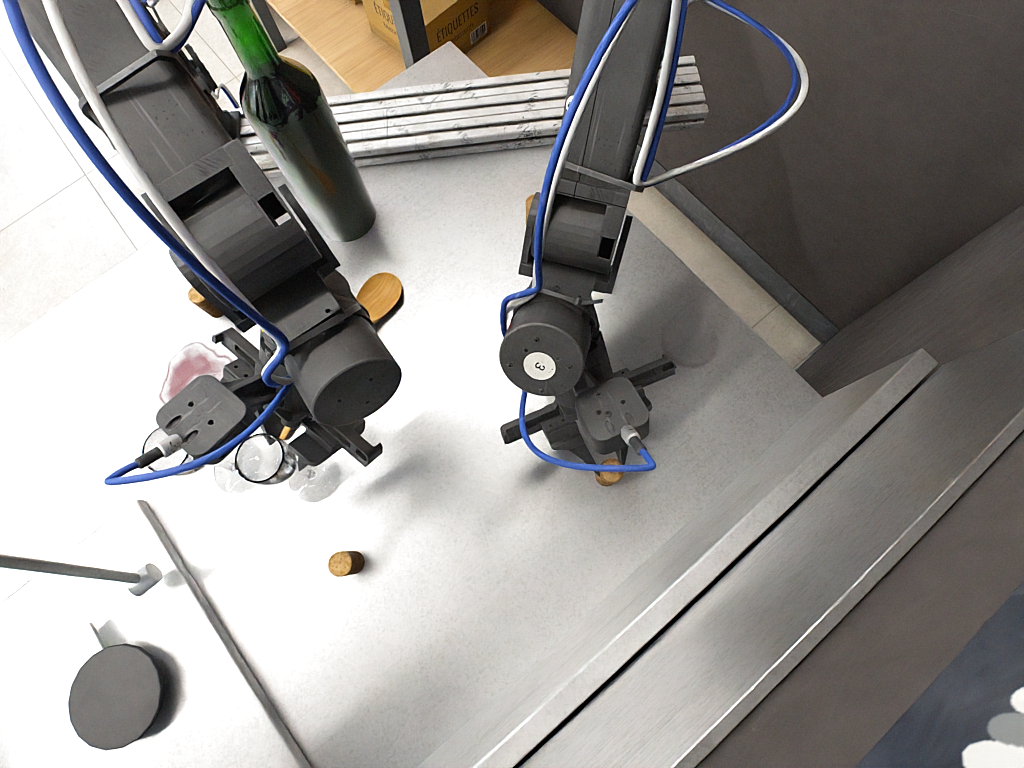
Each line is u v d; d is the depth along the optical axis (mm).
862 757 169
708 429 591
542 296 398
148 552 559
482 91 687
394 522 575
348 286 385
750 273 1605
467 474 586
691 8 1180
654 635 392
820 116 1102
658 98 319
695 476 578
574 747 329
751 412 595
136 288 661
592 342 458
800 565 311
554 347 381
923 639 194
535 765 351
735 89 1227
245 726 512
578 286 407
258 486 590
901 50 902
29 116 1875
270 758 504
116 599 548
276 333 304
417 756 515
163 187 280
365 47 1520
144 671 510
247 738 509
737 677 254
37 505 592
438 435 599
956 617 191
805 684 225
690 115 672
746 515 412
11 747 512
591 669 386
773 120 395
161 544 562
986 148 894
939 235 1061
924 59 883
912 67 906
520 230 665
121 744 493
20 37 186
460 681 531
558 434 488
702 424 593
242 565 568
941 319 626
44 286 1687
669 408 599
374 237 669
